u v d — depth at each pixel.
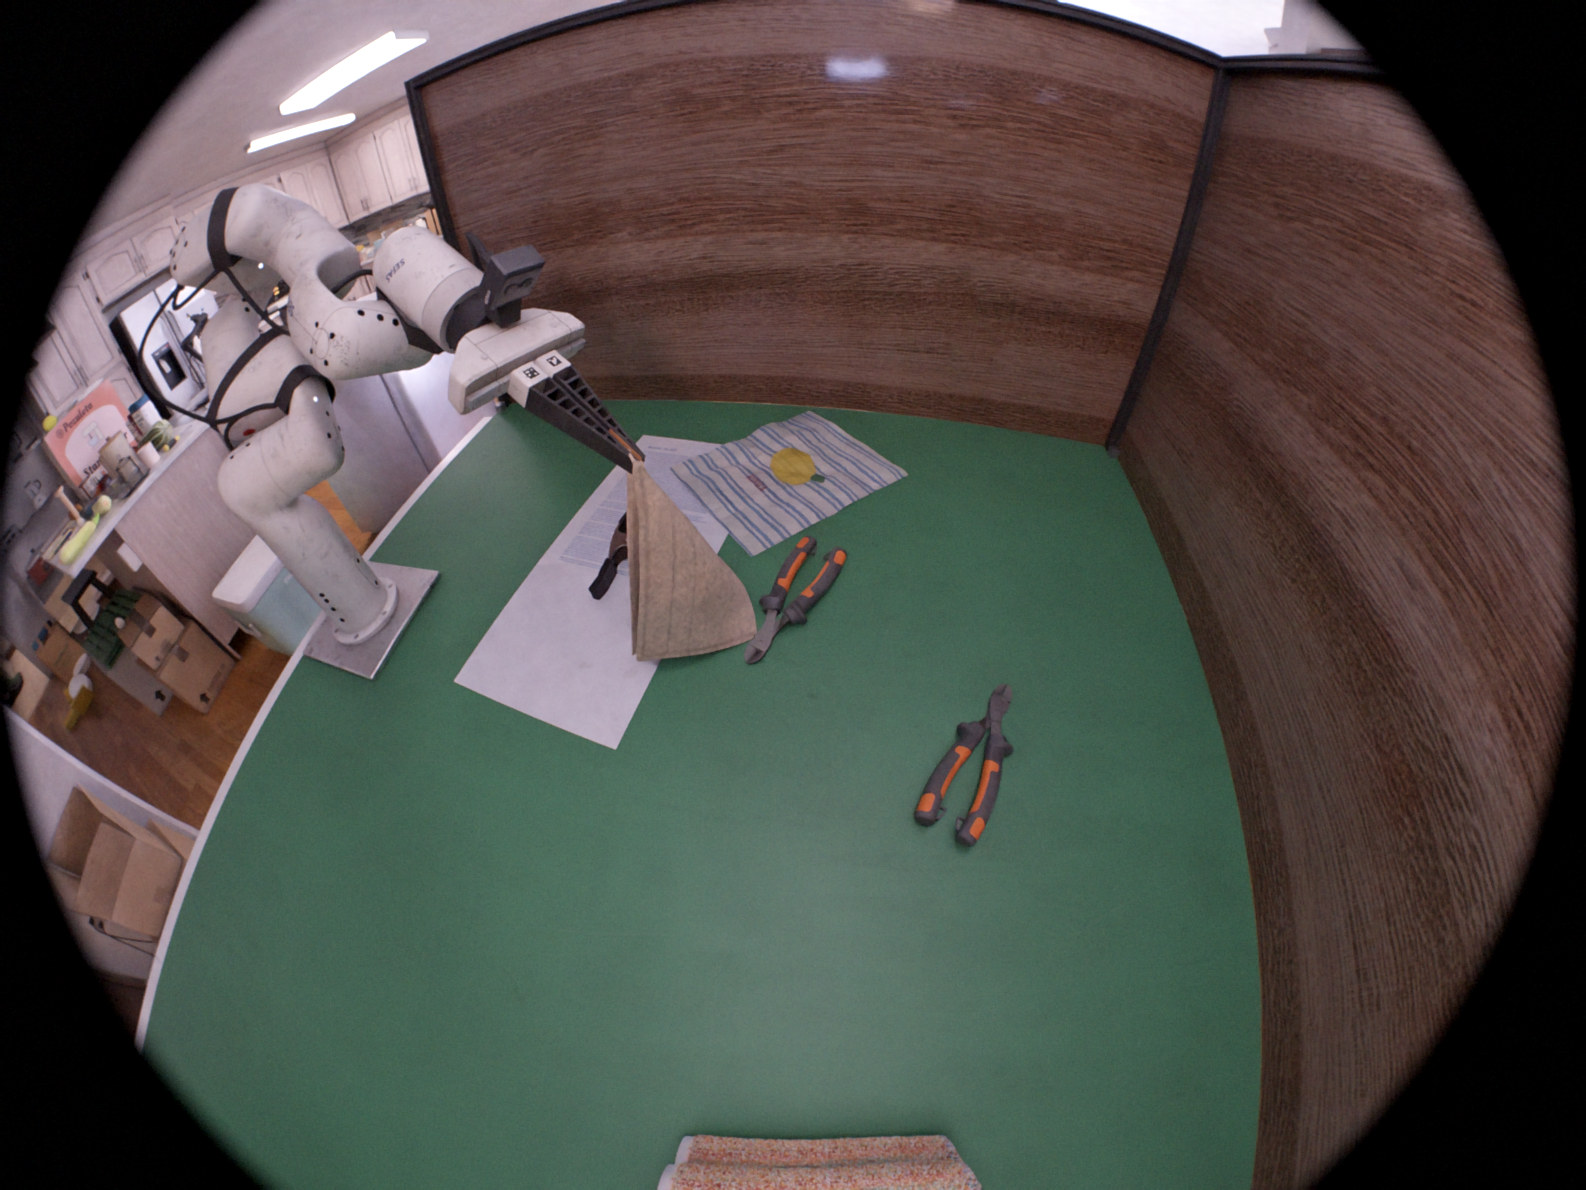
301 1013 0.275
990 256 0.652
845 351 0.829
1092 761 0.474
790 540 0.694
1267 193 0.335
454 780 0.472
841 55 0.460
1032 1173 0.225
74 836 0.439
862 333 0.798
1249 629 0.452
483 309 0.339
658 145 0.588
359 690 0.541
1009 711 0.520
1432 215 0.131
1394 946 0.160
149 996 0.203
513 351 0.351
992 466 0.802
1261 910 0.329
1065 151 0.498
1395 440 0.238
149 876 0.571
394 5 0.960
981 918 0.385
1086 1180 0.209
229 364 0.345
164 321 1.704
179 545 1.178
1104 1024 0.305
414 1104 0.248
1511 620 0.125
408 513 0.776
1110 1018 0.307
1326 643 0.328
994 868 0.414
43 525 1.217
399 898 0.381
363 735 0.499
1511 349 0.099
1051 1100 0.268
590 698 0.542
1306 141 0.242
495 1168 0.224
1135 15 1.385
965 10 0.376
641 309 0.816
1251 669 0.440
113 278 1.189
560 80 0.499
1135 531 0.701
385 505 1.886
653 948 0.377
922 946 0.374
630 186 0.643
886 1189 0.189
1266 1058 0.231
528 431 0.920
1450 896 0.128
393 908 0.373
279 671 1.501
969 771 0.479
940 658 0.567
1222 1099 0.224
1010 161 0.532
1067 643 0.573
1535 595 0.104
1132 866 0.397
